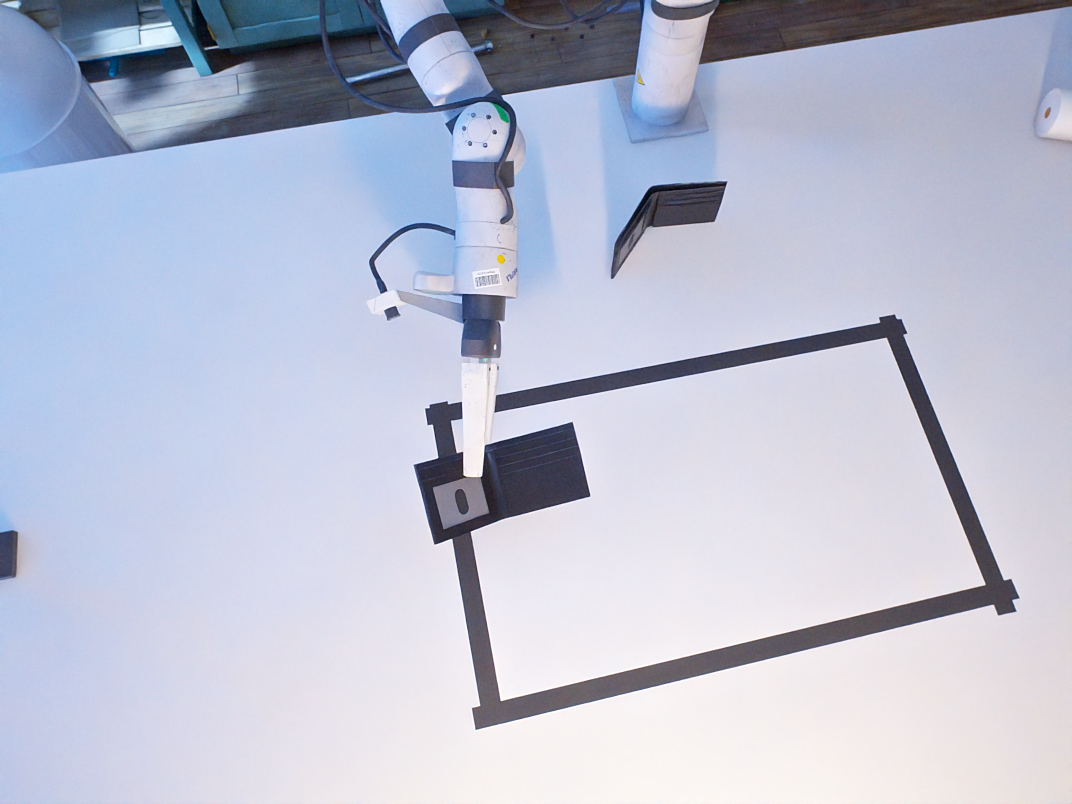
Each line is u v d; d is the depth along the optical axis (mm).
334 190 1214
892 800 905
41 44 1601
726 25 2498
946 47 1333
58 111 1632
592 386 1095
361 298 1144
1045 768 919
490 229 856
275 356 1108
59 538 1010
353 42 2459
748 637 971
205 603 981
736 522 1025
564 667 956
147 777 908
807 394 1093
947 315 1141
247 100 2370
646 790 907
